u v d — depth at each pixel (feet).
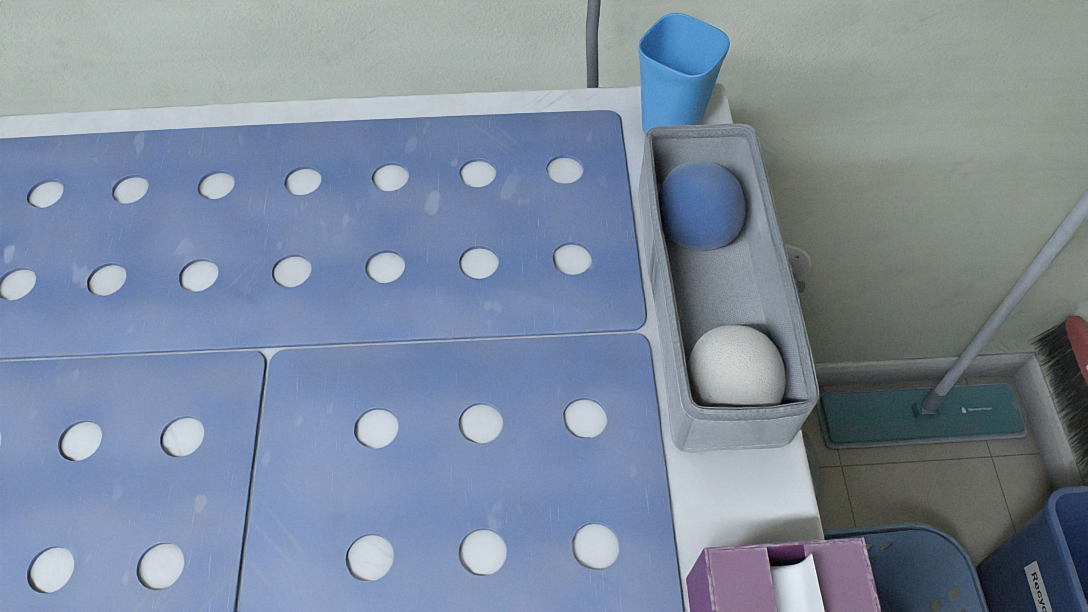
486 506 1.887
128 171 2.387
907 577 4.645
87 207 2.320
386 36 2.991
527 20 2.966
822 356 5.357
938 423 5.442
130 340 2.103
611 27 3.013
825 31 3.075
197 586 1.792
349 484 1.913
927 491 5.268
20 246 2.252
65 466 1.930
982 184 3.909
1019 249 4.406
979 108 3.464
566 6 2.923
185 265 2.222
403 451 1.954
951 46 3.163
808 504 1.903
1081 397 4.704
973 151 3.701
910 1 2.972
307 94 3.207
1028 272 4.184
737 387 1.832
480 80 3.198
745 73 3.237
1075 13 3.045
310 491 1.904
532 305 2.158
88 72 3.041
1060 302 4.926
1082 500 4.203
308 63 3.076
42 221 2.296
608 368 2.066
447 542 1.845
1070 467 5.097
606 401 2.021
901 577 4.684
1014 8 3.016
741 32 3.062
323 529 1.859
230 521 1.867
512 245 2.254
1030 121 3.547
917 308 4.892
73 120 2.508
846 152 3.667
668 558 1.828
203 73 3.084
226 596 1.782
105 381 2.044
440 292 2.178
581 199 2.334
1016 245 4.372
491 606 1.775
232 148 2.430
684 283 2.194
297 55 3.040
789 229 4.143
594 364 2.072
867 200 3.972
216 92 3.168
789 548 1.630
